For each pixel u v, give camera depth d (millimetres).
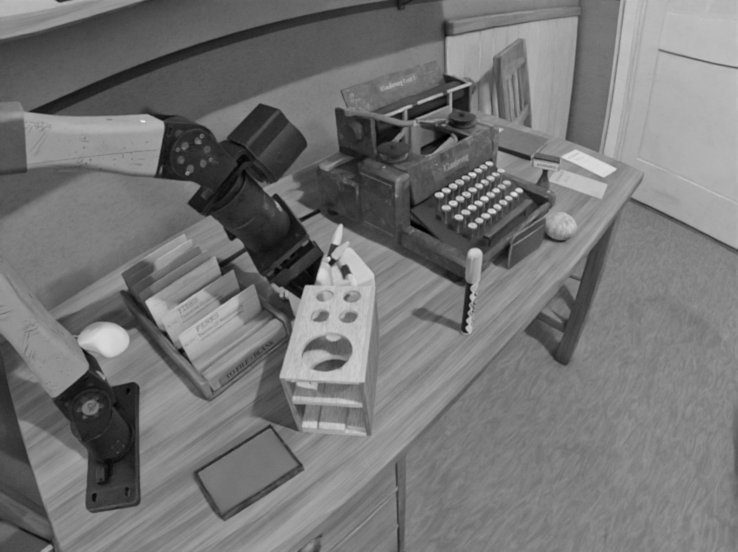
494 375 1421
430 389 557
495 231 712
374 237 805
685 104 1687
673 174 1914
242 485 458
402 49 1118
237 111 873
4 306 314
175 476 477
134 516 434
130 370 603
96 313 700
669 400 1255
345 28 958
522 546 991
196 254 687
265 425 531
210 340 582
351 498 464
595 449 1174
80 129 310
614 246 1879
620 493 1054
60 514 428
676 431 1165
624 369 1377
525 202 774
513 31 1426
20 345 338
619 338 1482
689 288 1636
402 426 520
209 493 451
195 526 430
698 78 1577
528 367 1432
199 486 468
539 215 780
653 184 2032
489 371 1435
